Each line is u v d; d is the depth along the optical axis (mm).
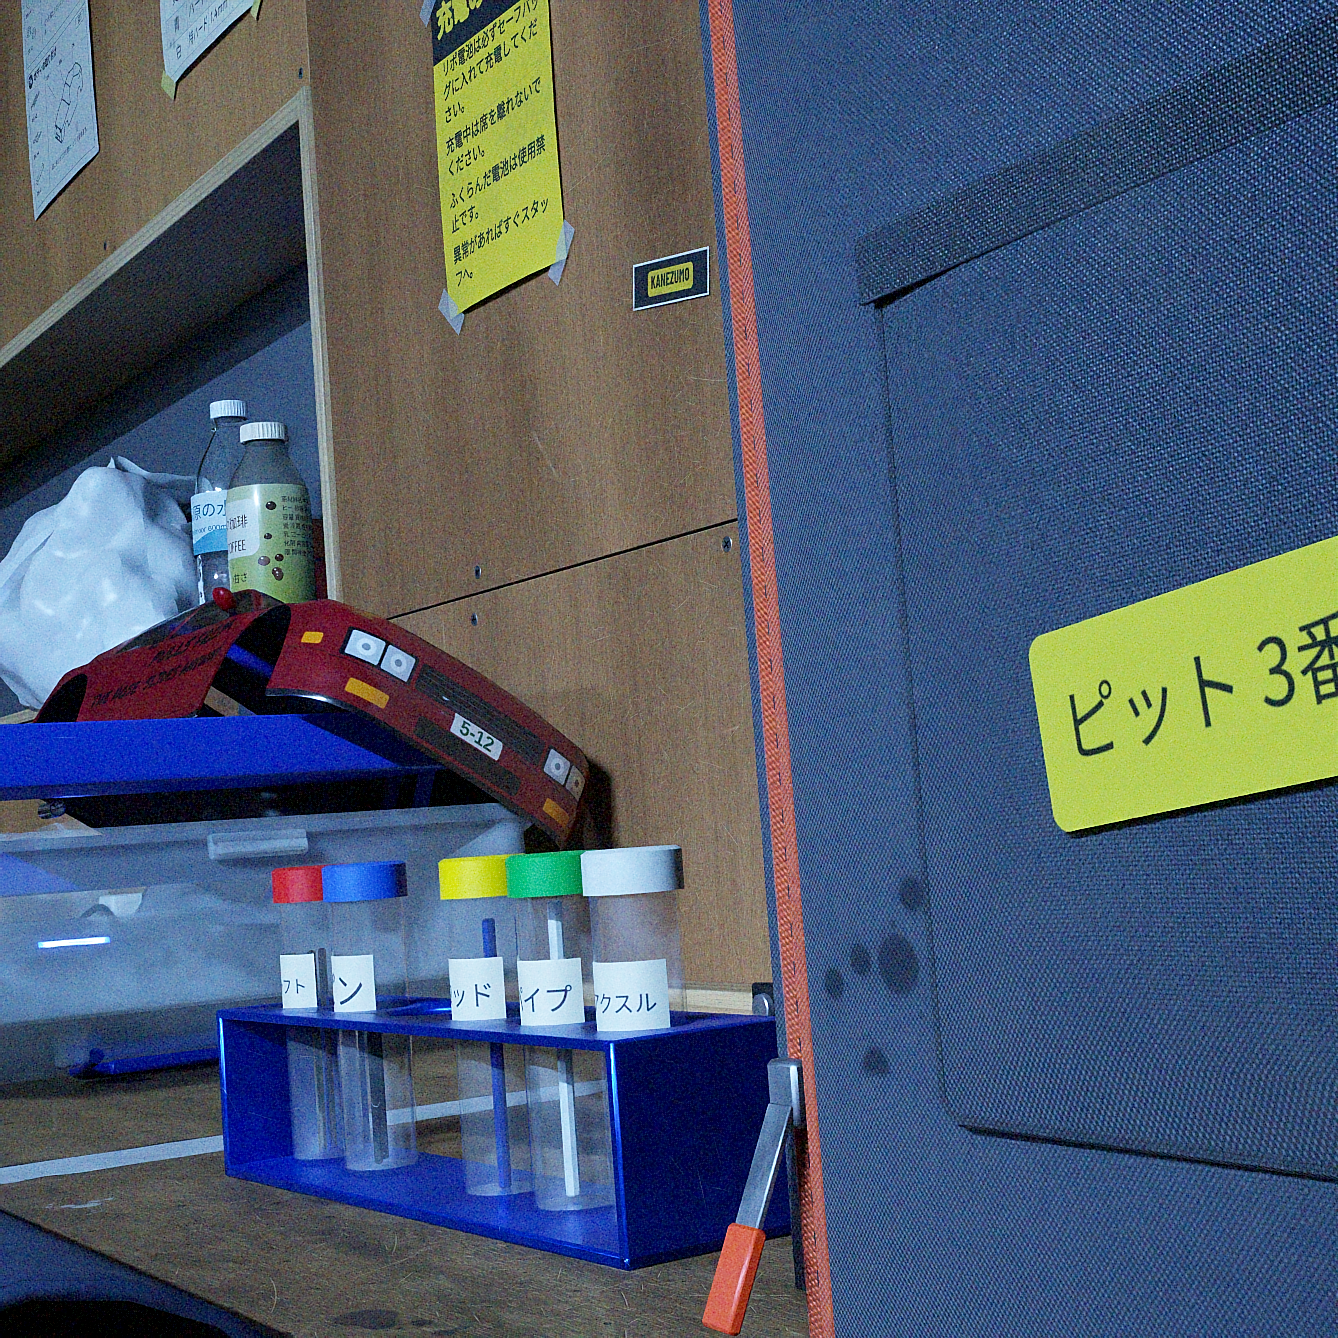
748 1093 556
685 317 1086
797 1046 412
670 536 1103
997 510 330
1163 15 305
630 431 1134
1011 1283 345
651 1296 500
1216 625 286
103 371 2229
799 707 399
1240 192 285
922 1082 364
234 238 1781
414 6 1346
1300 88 276
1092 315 310
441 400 1326
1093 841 312
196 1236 622
